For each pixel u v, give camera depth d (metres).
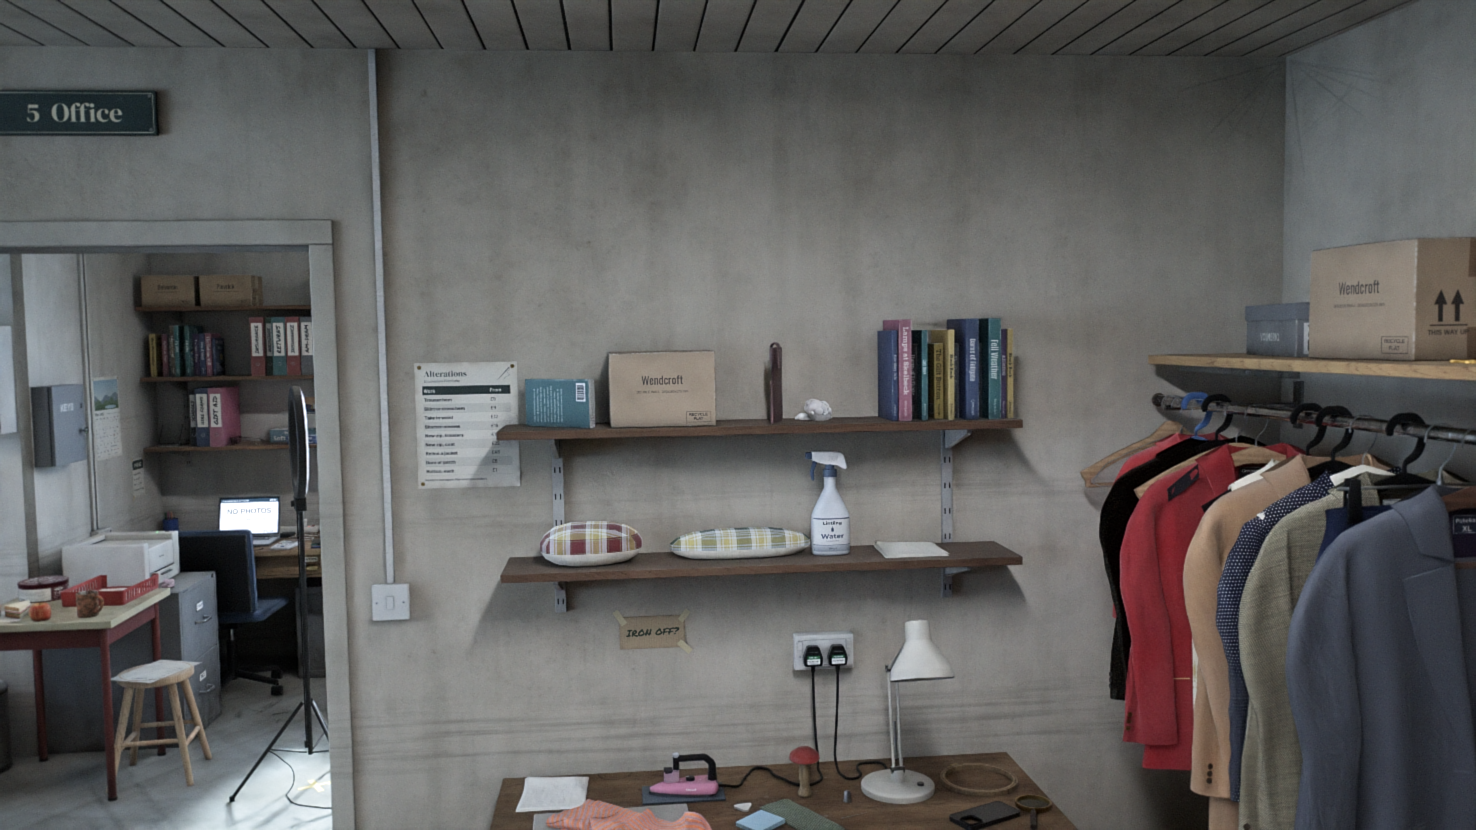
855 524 2.861
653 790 2.665
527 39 2.611
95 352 5.761
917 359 2.705
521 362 2.753
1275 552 1.934
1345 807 1.802
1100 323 2.890
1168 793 2.991
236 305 6.245
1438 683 1.806
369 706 2.770
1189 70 2.871
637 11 2.396
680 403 2.597
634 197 2.755
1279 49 2.811
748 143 2.773
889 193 2.816
